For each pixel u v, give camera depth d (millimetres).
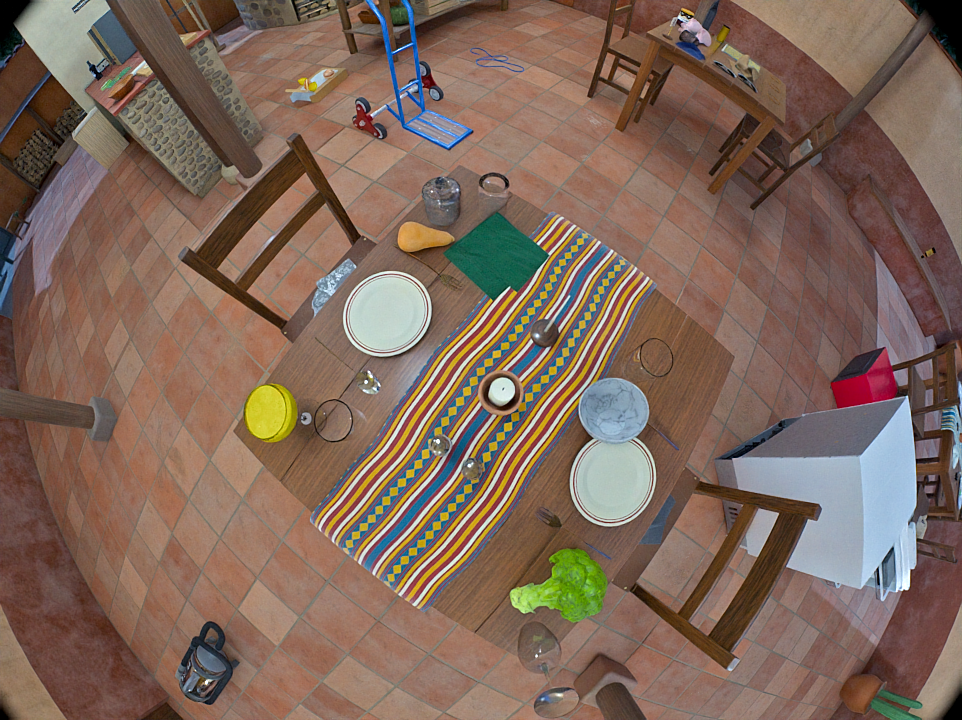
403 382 661
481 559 596
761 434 1359
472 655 1187
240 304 1488
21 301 1555
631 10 1222
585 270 711
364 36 2026
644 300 693
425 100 1778
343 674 1144
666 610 671
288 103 1818
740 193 1691
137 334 1458
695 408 655
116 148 1775
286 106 1813
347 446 635
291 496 1316
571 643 1197
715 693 1078
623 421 627
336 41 2024
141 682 871
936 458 967
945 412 725
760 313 1514
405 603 1235
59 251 1649
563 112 1767
